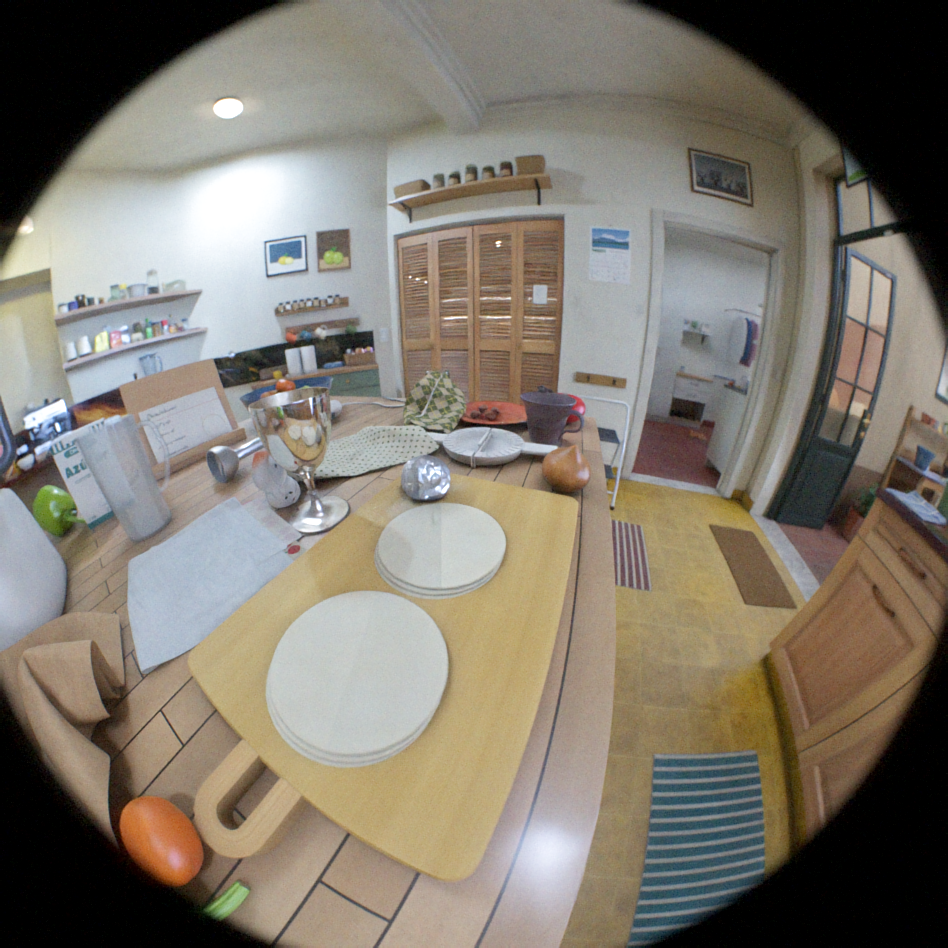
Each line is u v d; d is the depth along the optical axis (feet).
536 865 0.199
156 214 3.335
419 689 0.462
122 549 0.783
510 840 0.246
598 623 0.649
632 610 3.655
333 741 0.354
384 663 0.510
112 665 0.352
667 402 11.564
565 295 5.809
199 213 4.091
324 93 2.609
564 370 6.678
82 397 3.310
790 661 1.775
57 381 2.813
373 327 7.649
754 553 4.184
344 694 0.440
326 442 0.942
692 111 2.064
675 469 7.740
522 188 4.745
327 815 0.244
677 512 5.760
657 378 11.300
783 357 4.073
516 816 0.284
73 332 2.636
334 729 0.374
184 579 0.673
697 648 2.859
